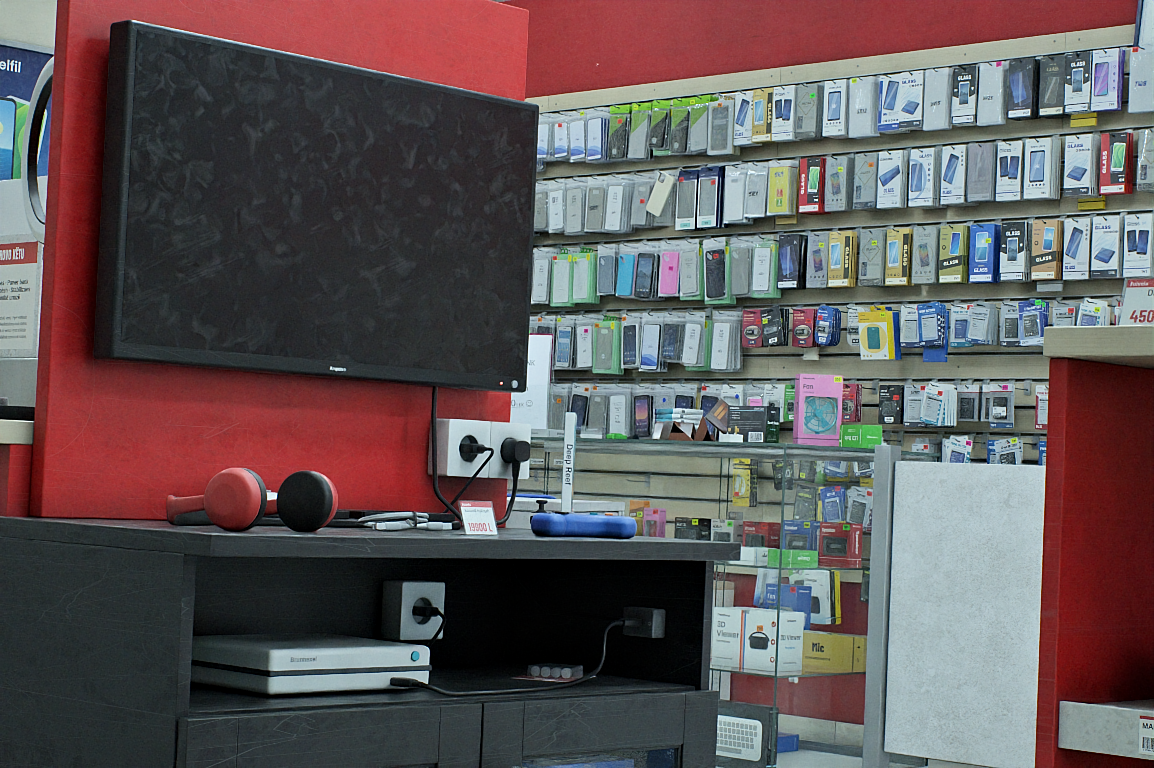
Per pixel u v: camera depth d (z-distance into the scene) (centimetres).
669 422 626.5
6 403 302.1
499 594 342.0
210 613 304.1
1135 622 195.0
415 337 317.4
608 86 863.1
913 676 575.5
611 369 838.5
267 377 308.5
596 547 294.2
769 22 809.1
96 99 288.9
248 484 261.0
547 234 878.7
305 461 313.2
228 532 258.0
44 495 283.8
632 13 856.6
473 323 325.2
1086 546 189.4
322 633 305.8
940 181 745.4
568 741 294.7
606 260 844.8
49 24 806.9
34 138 312.1
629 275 833.9
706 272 806.9
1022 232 715.9
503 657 342.7
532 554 285.9
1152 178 684.5
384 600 325.2
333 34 316.4
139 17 293.5
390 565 326.6
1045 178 711.2
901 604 579.4
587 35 872.6
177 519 272.7
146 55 285.2
